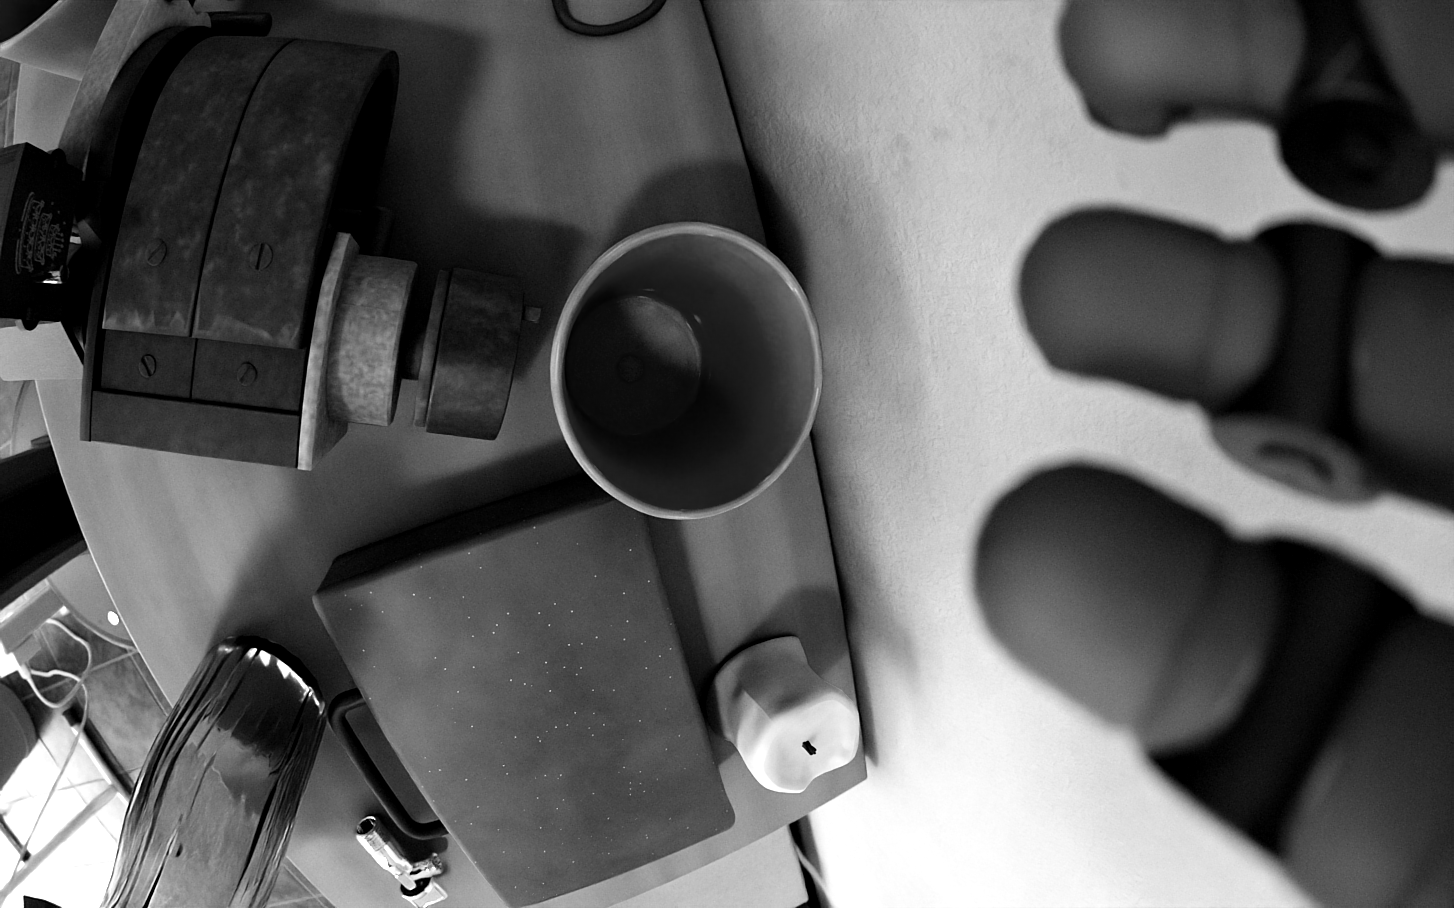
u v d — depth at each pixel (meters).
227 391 0.149
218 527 0.227
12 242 0.068
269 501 0.236
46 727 0.642
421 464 0.265
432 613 0.233
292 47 0.131
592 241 0.275
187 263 0.127
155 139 0.109
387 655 0.228
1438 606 0.062
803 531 0.358
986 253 0.194
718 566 0.340
